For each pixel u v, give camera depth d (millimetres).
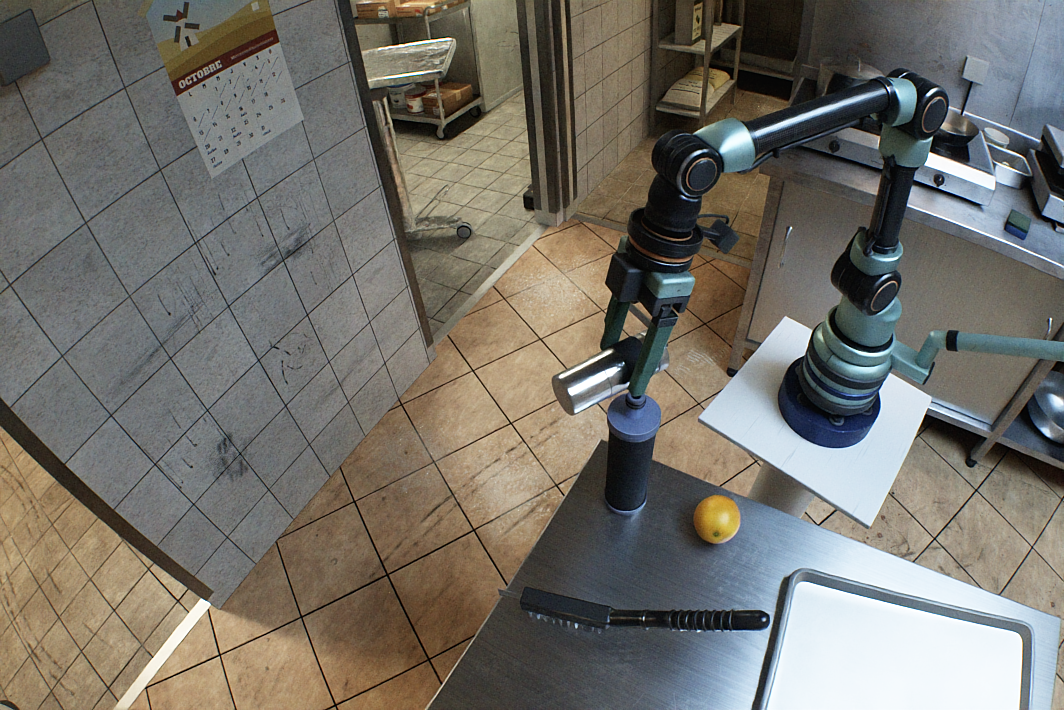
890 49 1498
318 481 1856
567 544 761
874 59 1554
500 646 671
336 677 1438
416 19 2995
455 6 3118
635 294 519
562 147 2528
